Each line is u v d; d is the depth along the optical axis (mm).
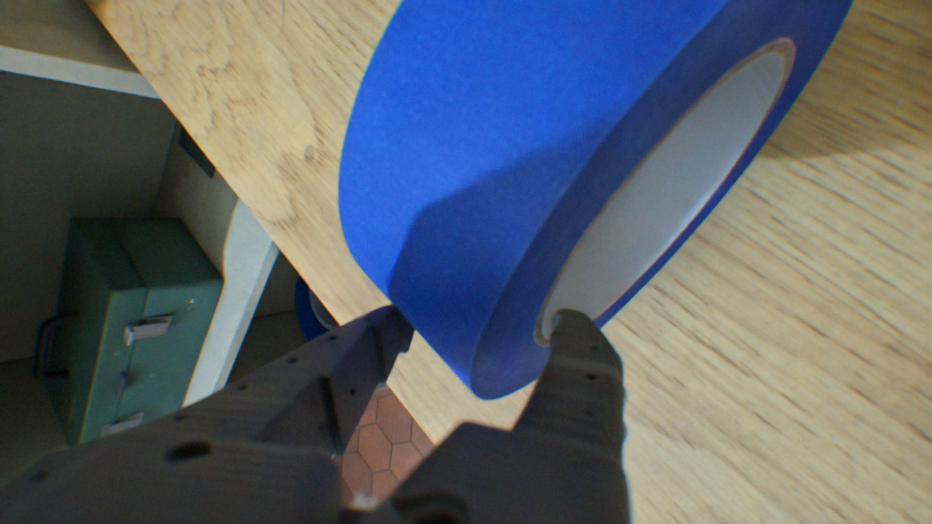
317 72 268
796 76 111
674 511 172
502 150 68
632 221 151
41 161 776
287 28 280
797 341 146
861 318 137
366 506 1664
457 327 83
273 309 1429
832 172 138
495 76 68
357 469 1676
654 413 173
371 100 82
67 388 845
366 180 87
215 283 802
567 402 71
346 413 87
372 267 102
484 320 76
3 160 741
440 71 73
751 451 156
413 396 244
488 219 70
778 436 151
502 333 86
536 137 65
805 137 141
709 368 161
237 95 317
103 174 854
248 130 313
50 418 919
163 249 802
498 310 76
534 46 66
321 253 278
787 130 144
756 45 77
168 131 880
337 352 88
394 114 79
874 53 131
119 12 416
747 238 152
